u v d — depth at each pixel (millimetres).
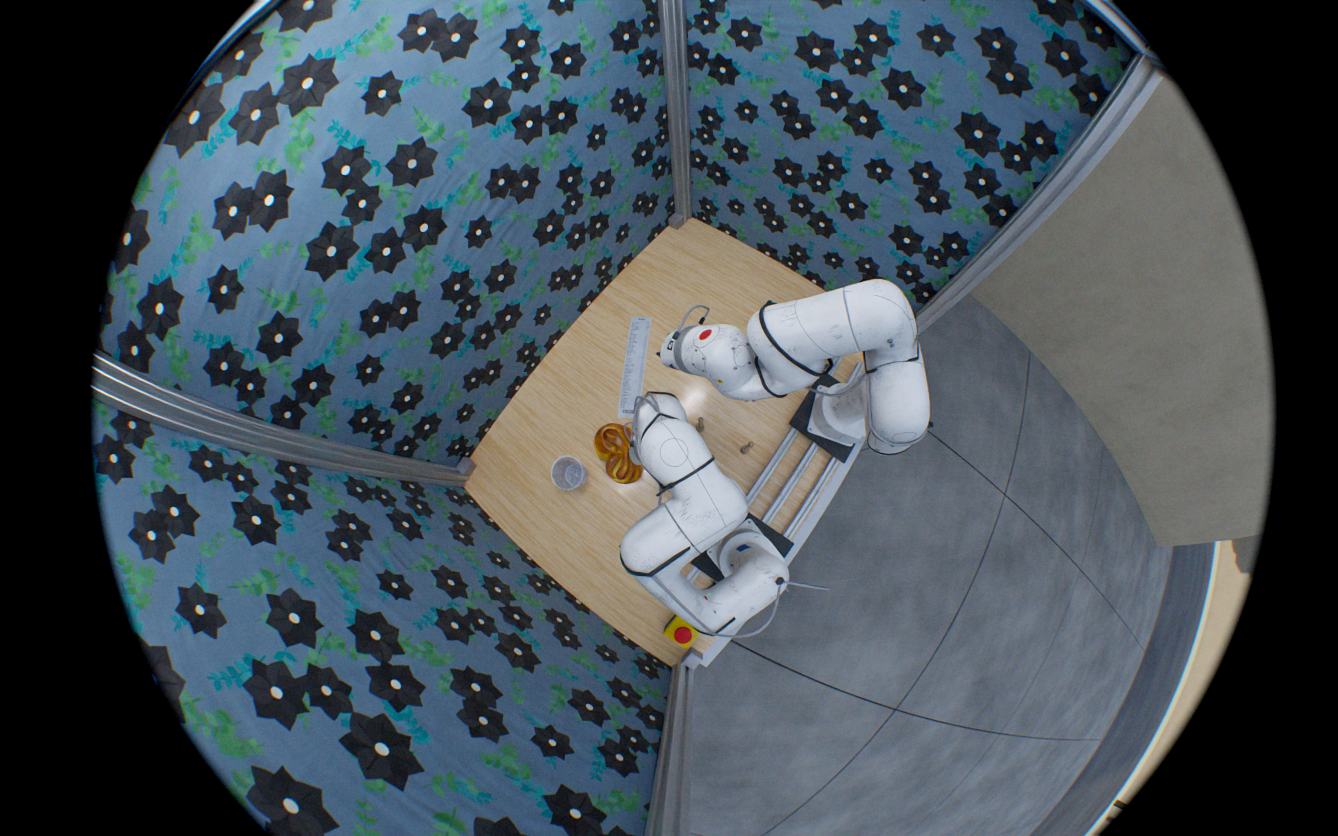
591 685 454
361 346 385
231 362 159
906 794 929
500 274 588
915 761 1032
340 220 242
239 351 169
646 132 627
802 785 1086
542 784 200
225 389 157
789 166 628
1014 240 360
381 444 520
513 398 876
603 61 390
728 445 824
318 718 81
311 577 205
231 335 148
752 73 448
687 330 493
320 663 133
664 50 446
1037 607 1230
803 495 786
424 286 446
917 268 628
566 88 391
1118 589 1042
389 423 520
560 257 708
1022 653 1147
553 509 798
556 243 667
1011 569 1344
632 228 863
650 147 677
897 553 1455
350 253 286
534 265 655
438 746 165
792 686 1305
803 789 1073
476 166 382
